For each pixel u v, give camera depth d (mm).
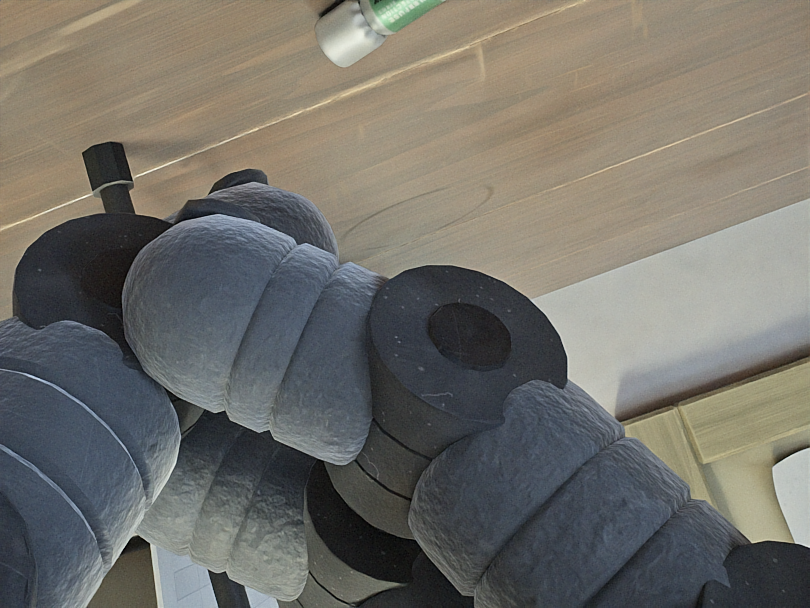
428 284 96
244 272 91
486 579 84
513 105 331
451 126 330
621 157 463
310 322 90
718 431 853
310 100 267
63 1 181
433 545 88
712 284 912
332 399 89
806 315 894
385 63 260
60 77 208
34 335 95
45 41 192
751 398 853
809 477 848
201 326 90
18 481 82
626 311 921
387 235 454
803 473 850
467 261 594
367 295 93
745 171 622
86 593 88
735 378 894
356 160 331
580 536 79
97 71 211
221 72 232
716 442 852
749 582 77
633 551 79
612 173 491
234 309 90
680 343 908
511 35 271
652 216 670
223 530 109
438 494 86
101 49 202
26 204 270
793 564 80
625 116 394
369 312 91
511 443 84
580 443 84
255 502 109
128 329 95
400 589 104
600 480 82
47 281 101
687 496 86
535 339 94
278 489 110
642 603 76
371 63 257
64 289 100
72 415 89
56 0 180
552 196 495
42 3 179
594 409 90
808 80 441
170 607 264
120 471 91
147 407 96
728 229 919
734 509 861
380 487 94
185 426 110
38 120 224
